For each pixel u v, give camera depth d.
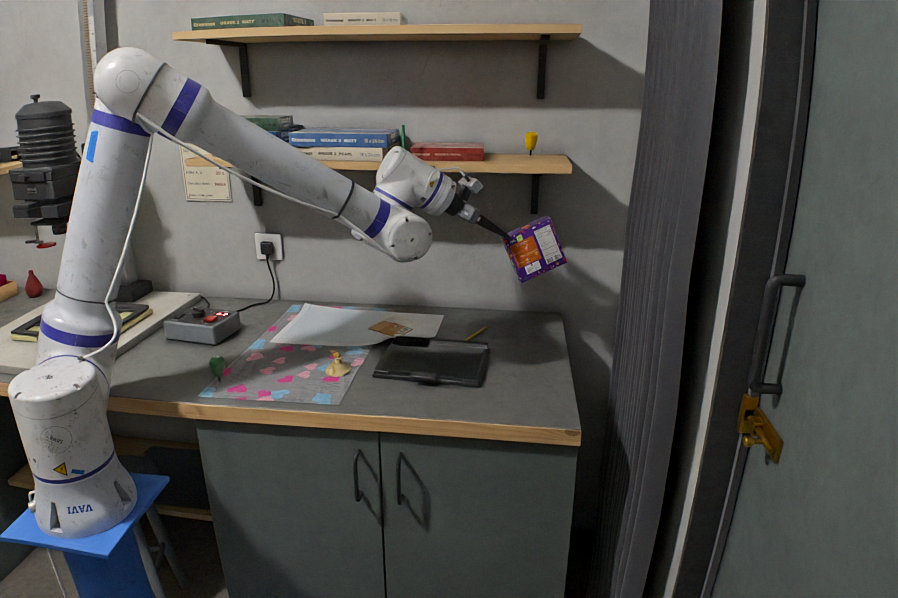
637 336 1.268
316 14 1.608
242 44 1.629
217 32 1.422
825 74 0.773
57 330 1.096
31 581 1.837
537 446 1.231
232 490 1.369
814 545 0.743
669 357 1.039
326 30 1.391
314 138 1.499
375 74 1.641
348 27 1.383
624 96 1.582
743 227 0.906
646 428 1.161
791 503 0.832
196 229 1.861
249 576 1.456
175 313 1.753
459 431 1.225
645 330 1.202
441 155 1.512
